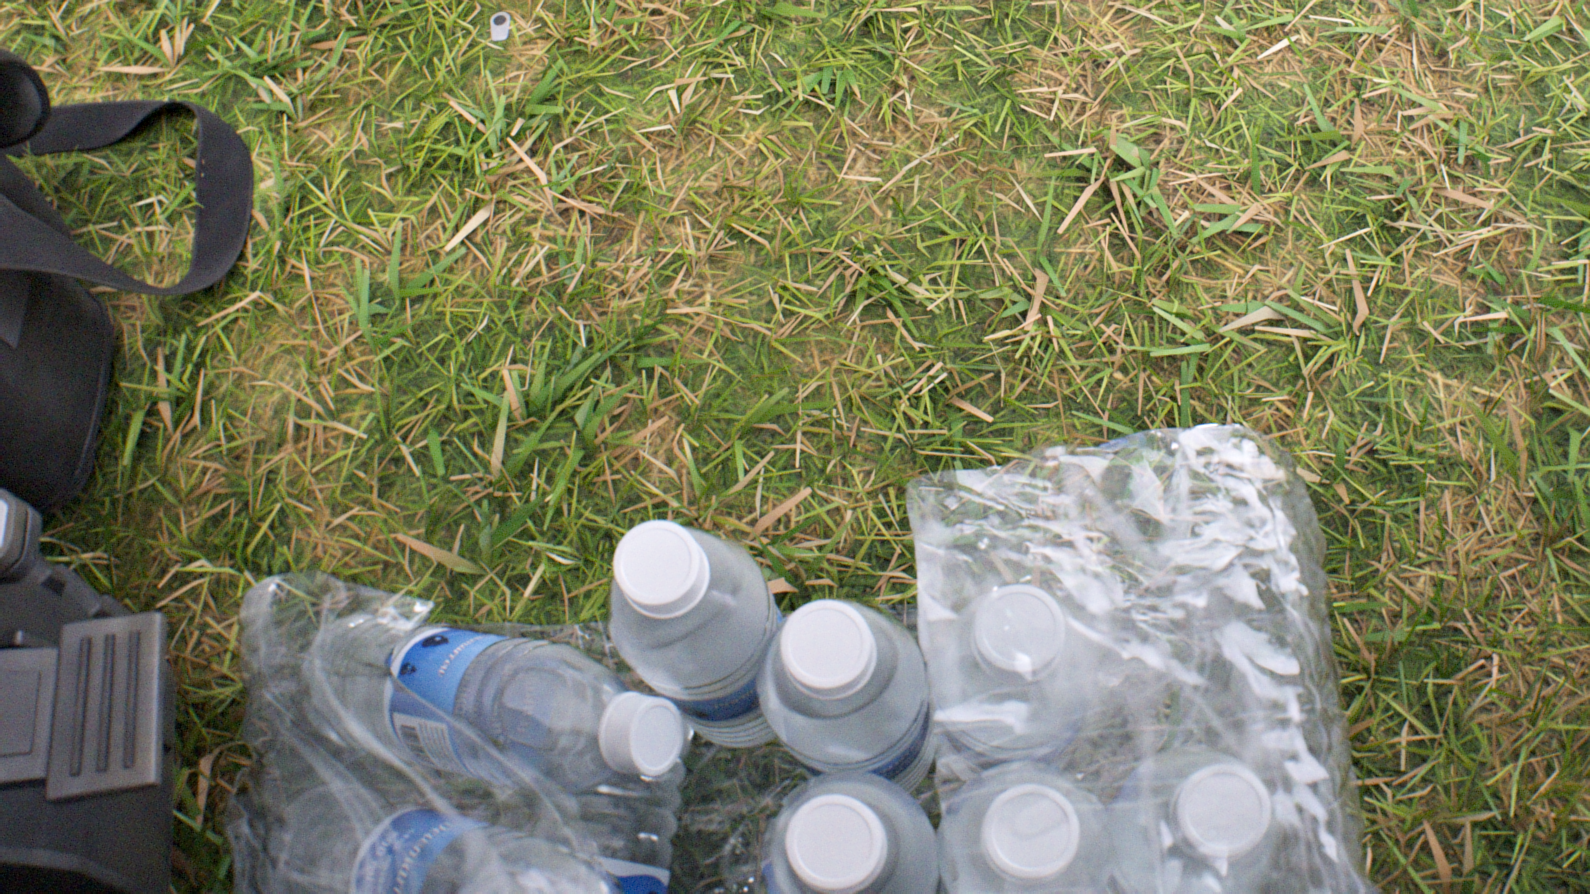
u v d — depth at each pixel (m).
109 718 0.362
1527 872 0.563
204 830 0.519
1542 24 0.876
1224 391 0.694
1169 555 0.657
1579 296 0.742
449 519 0.635
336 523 0.637
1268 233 0.773
